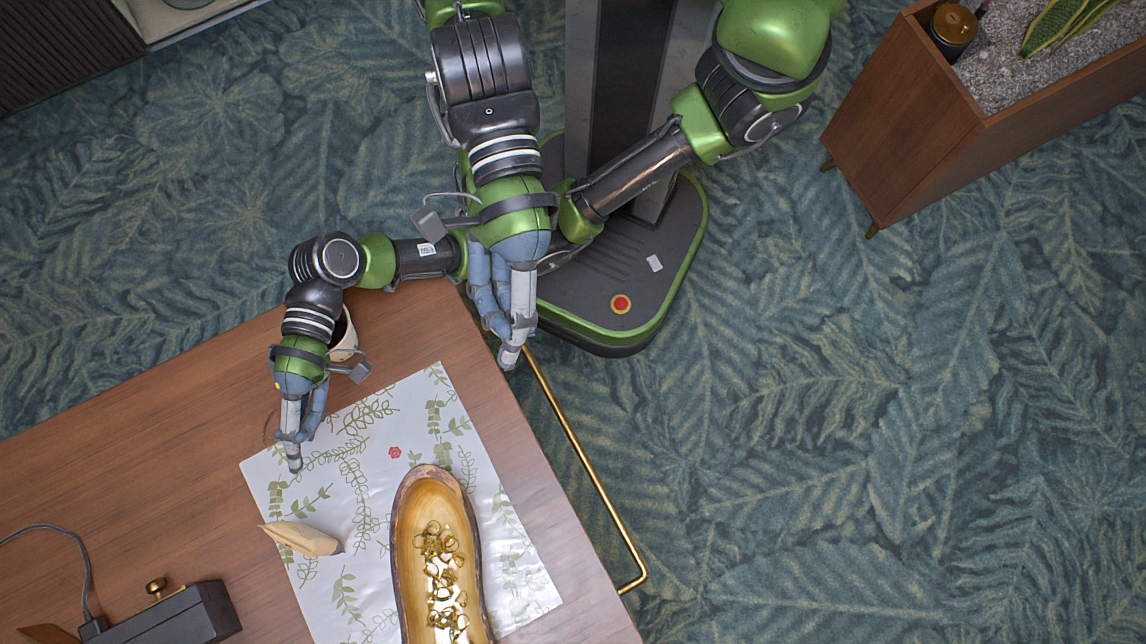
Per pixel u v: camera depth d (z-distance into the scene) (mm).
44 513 1188
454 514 1153
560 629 1152
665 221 1995
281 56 2395
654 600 2020
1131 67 1772
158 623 1065
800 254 2249
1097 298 2222
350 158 2315
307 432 1001
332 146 2324
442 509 1159
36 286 2215
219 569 1170
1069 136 2343
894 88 1769
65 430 1219
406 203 2281
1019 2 1695
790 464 2106
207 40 2407
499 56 654
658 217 1977
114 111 2348
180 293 2212
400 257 1071
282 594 1162
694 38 1265
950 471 2103
